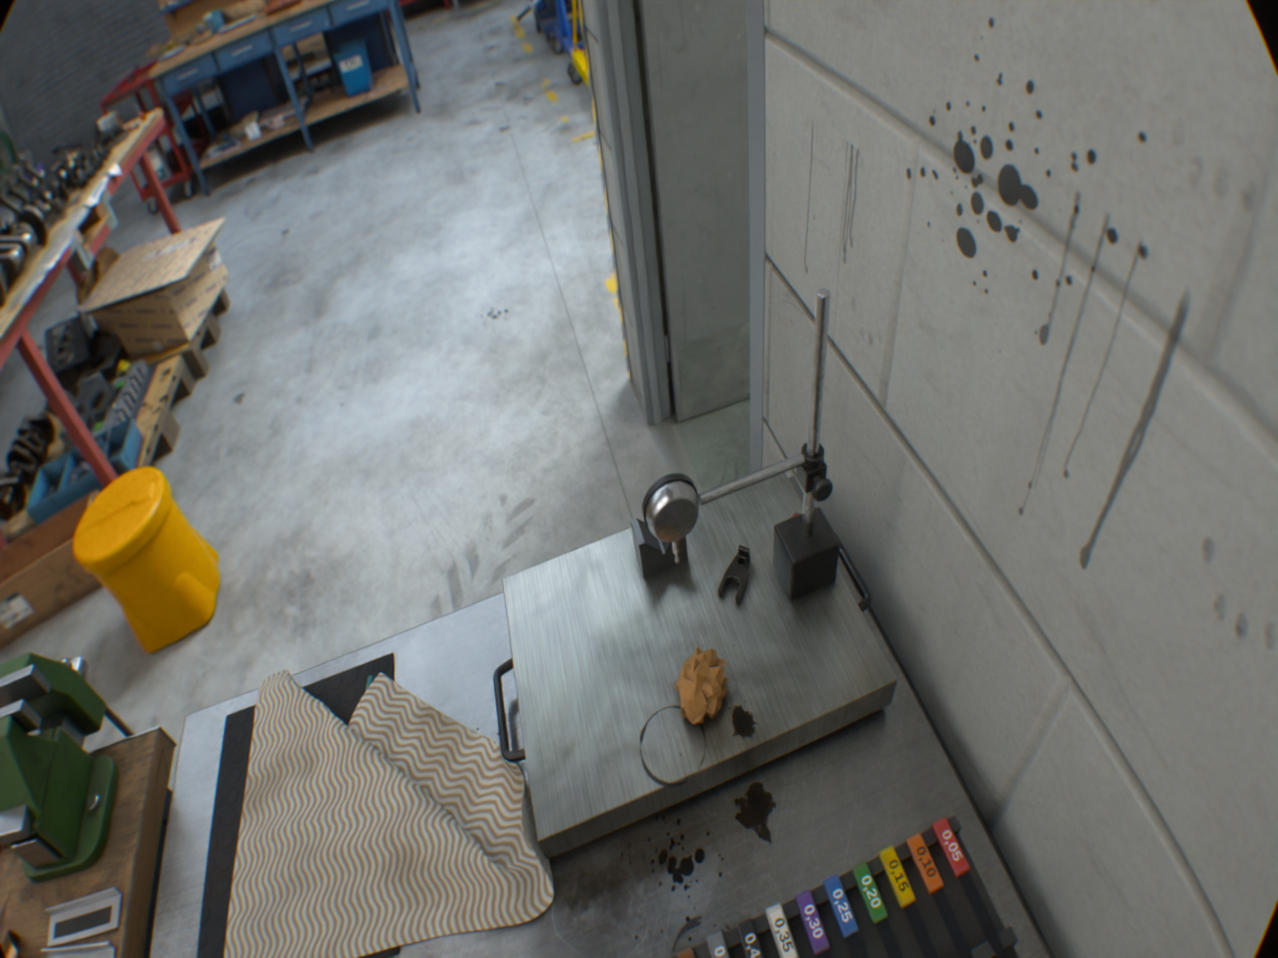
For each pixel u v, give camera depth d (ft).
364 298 11.011
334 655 6.548
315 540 7.608
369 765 2.347
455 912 2.048
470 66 18.702
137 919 2.196
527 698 2.297
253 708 2.630
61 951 2.021
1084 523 1.455
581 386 8.597
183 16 15.305
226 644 6.841
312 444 8.752
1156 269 1.113
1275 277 0.864
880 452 2.395
